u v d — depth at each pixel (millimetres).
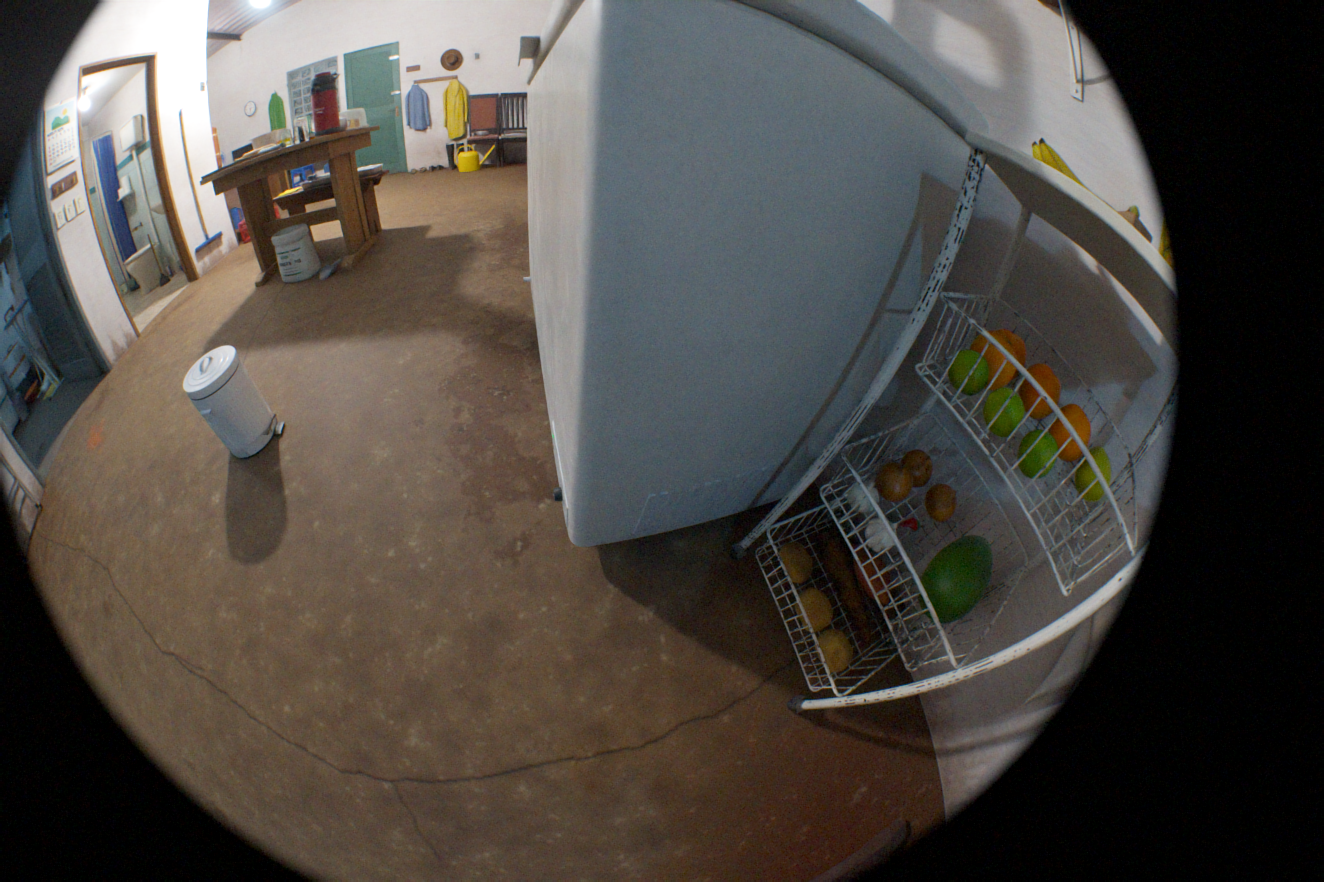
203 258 1821
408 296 1483
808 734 303
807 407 459
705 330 322
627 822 210
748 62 174
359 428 884
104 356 781
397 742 302
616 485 476
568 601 584
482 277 1641
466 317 1357
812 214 259
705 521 664
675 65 175
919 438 487
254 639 362
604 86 188
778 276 297
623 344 314
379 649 449
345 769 213
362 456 811
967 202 173
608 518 548
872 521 349
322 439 834
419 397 1001
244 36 2177
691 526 721
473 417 956
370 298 1466
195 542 471
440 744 320
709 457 480
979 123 190
